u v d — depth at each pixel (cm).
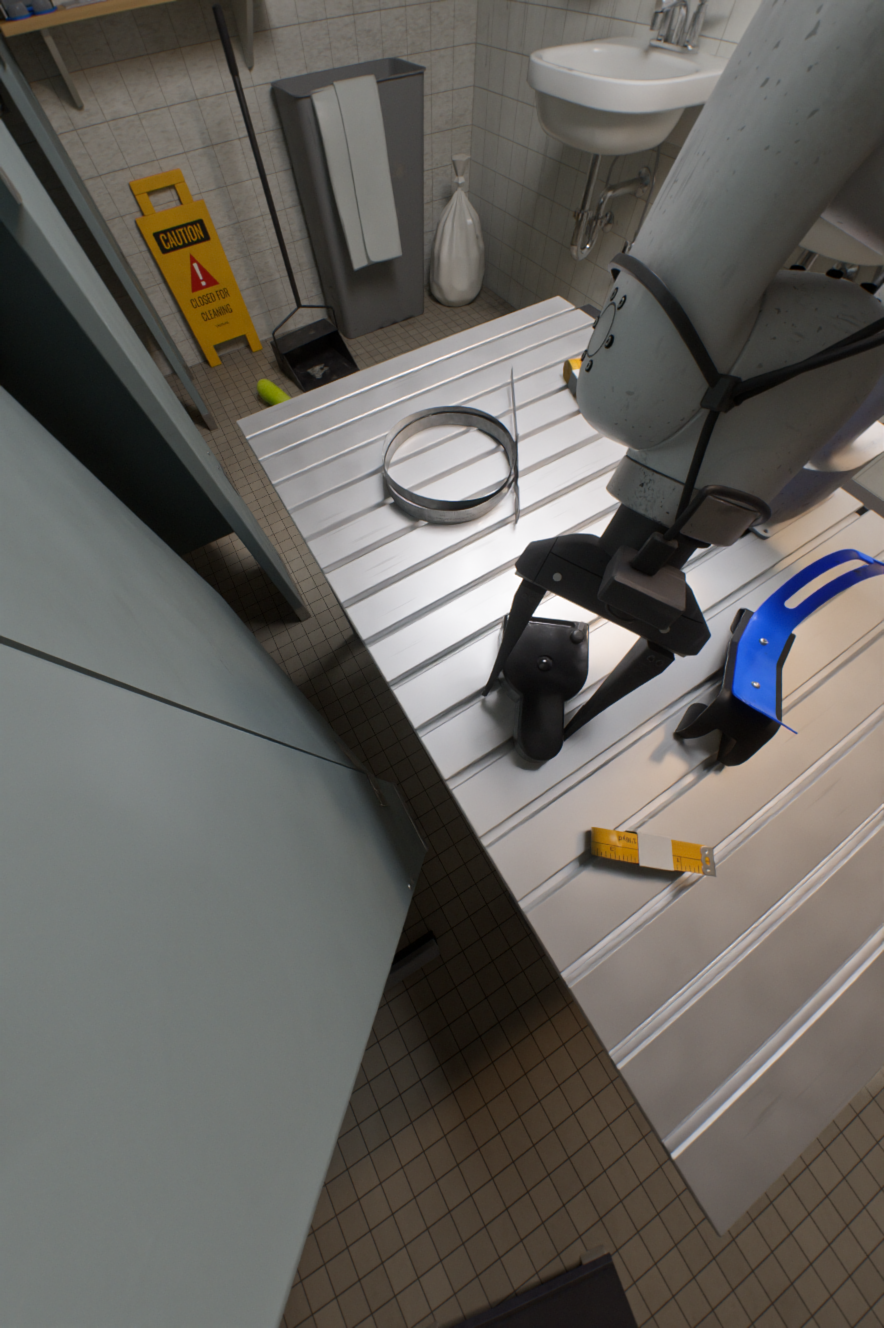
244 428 51.8
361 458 48.4
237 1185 8.5
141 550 44.1
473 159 170.9
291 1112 11.2
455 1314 63.0
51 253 39.2
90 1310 5.3
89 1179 6.2
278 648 118.4
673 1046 24.7
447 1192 69.7
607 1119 73.2
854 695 33.9
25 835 8.3
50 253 39.2
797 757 31.9
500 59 138.1
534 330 59.0
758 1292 62.6
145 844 11.5
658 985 26.1
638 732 34.4
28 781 9.0
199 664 28.5
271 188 148.7
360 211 141.5
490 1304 63.4
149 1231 6.5
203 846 14.1
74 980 7.7
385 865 40.9
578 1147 71.7
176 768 15.1
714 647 36.3
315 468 48.8
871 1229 65.0
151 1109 7.8
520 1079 76.2
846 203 11.9
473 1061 77.7
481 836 30.5
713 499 17.4
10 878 7.6
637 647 26.2
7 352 53.0
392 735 106.2
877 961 26.1
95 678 13.4
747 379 13.8
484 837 31.4
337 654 116.9
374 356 180.4
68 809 9.7
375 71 135.2
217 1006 10.9
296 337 168.0
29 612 13.6
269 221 156.3
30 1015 6.7
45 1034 6.8
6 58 78.7
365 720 108.2
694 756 32.3
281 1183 9.6
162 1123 7.8
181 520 89.0
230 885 14.4
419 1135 73.2
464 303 194.2
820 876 28.7
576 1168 70.5
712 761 33.2
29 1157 5.7
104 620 19.2
